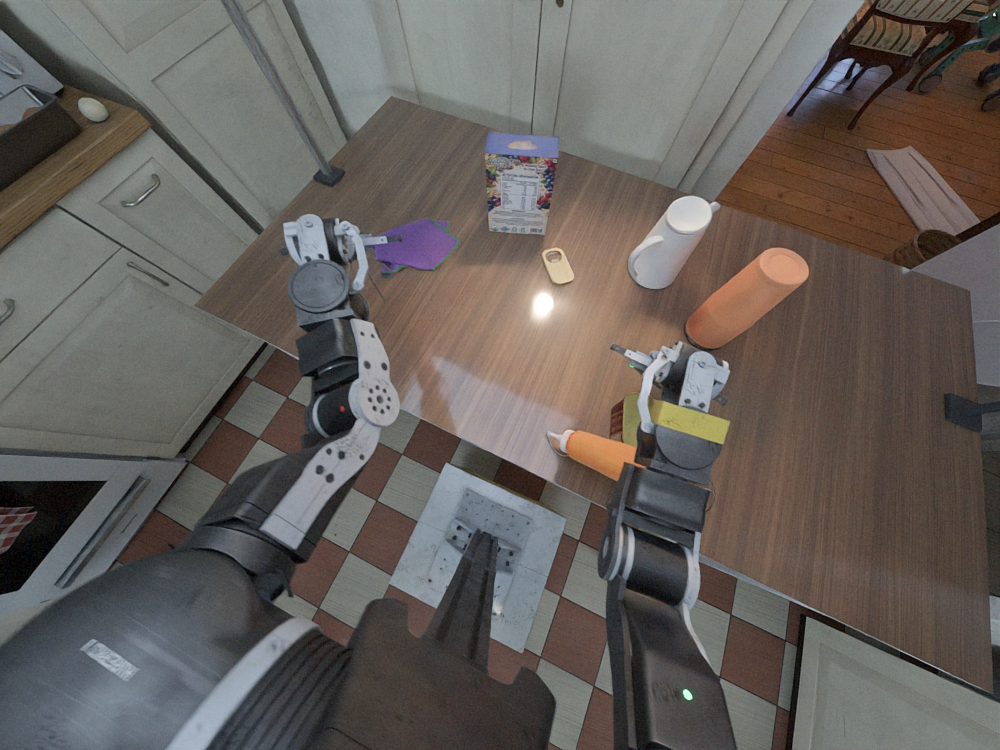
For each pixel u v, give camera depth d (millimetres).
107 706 129
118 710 129
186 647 148
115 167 783
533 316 690
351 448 287
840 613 505
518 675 218
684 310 699
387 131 893
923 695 740
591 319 689
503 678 1075
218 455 1320
